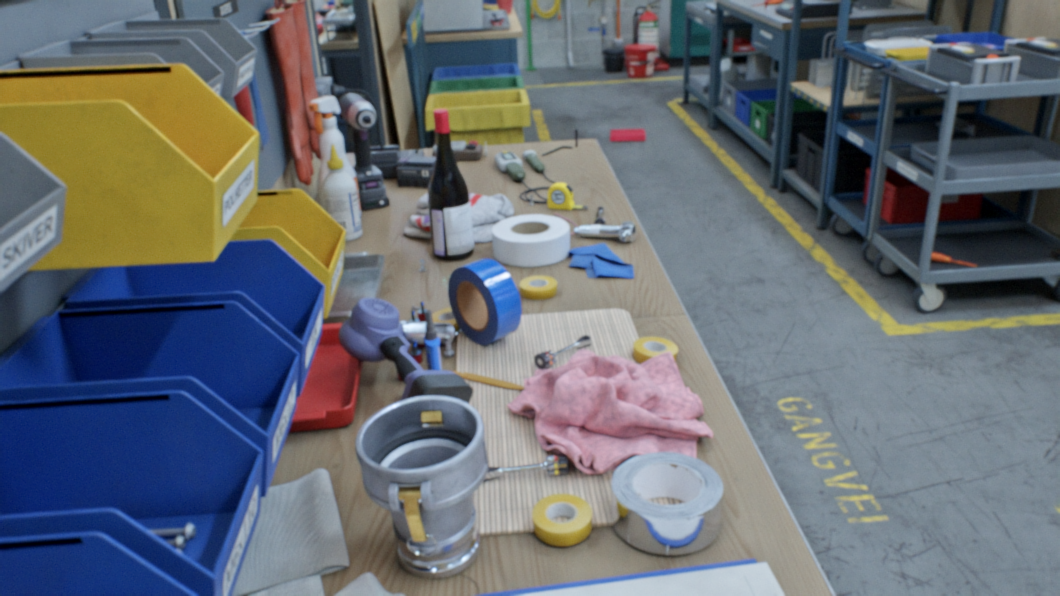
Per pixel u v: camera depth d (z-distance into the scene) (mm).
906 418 2770
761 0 5342
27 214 517
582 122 6511
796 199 4715
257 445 745
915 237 3705
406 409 953
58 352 835
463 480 870
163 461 718
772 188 4900
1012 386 2914
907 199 3804
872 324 3360
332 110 1897
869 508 2385
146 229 657
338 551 968
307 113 1956
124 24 1044
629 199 4847
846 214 3967
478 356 1376
